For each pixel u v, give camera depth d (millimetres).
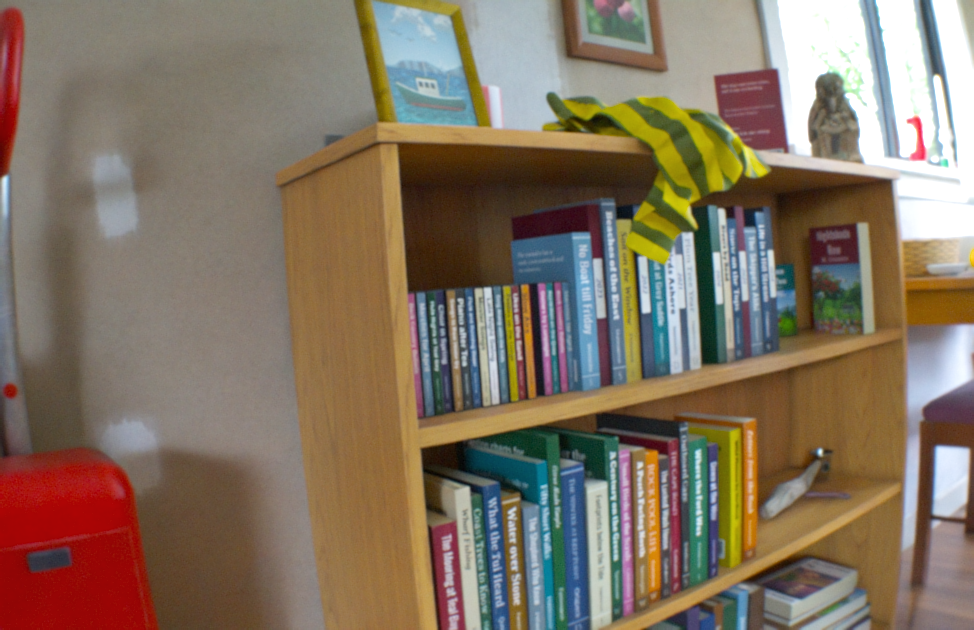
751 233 1068
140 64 849
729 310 1032
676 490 940
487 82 1120
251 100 928
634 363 937
